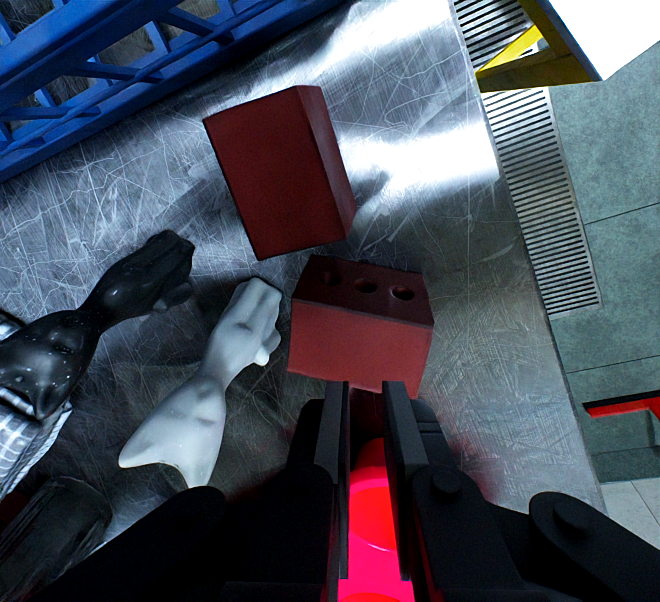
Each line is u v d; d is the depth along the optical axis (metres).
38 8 0.195
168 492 0.312
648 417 1.180
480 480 0.252
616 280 1.053
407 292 0.190
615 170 0.960
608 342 1.119
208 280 0.234
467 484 0.058
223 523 0.053
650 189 0.961
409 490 0.063
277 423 0.265
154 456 0.133
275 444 0.273
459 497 0.056
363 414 0.249
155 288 0.191
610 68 0.302
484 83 0.626
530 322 0.207
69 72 0.123
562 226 1.026
